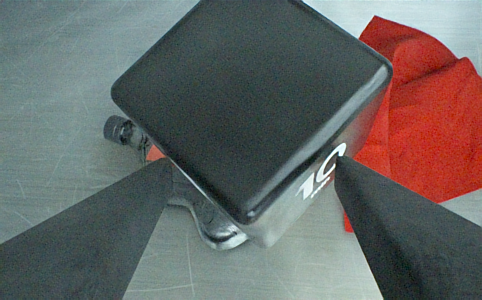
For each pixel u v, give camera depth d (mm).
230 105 122
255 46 126
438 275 69
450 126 452
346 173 122
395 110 457
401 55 491
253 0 131
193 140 120
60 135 474
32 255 78
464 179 425
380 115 445
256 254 398
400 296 76
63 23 563
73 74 518
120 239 89
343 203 125
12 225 423
